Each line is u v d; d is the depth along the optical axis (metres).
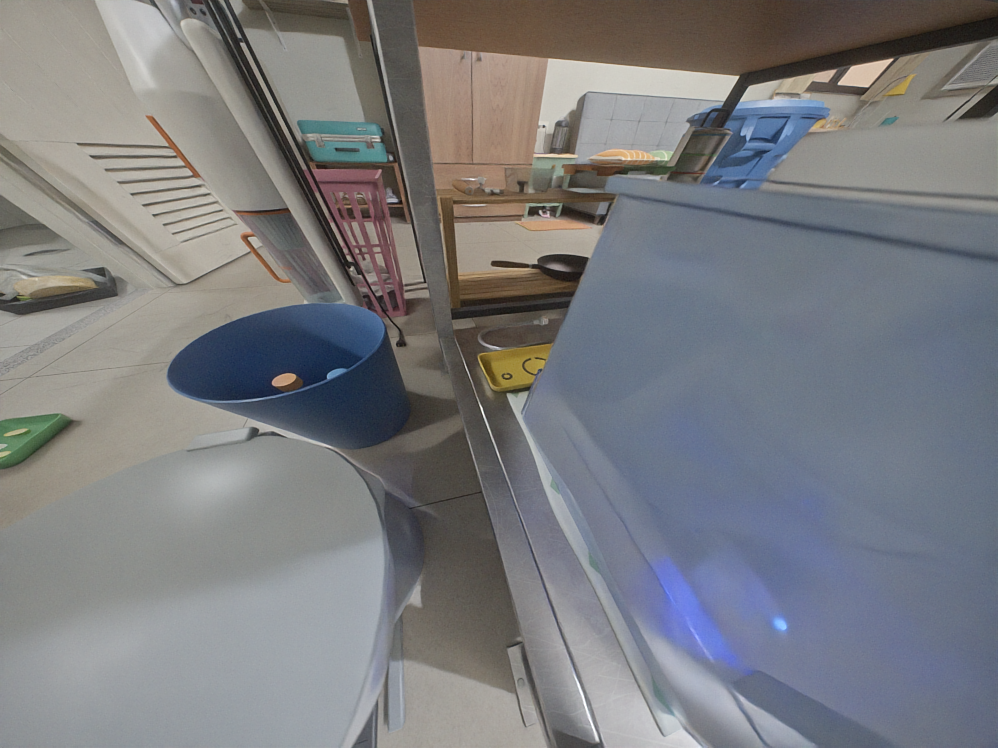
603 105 1.839
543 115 1.947
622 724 0.169
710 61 0.651
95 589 0.118
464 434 0.504
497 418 0.365
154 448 0.471
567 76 1.795
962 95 2.060
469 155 1.684
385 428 0.445
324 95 1.632
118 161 0.867
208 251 1.142
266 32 1.398
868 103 2.199
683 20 0.460
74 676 0.099
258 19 1.360
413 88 0.226
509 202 0.616
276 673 0.103
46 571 0.124
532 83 1.461
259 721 0.094
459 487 0.423
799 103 1.077
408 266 1.255
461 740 0.240
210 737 0.090
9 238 1.549
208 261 1.137
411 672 0.271
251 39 1.406
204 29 0.249
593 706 0.175
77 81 0.775
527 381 0.421
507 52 0.616
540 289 0.911
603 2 0.411
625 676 0.185
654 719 0.171
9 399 0.558
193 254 1.074
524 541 0.249
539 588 0.222
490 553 0.353
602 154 1.876
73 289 0.864
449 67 1.344
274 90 1.504
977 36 0.447
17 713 0.092
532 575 0.229
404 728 0.245
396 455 0.466
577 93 1.882
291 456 0.181
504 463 0.312
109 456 0.458
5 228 1.739
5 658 0.102
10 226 1.764
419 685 0.265
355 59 1.538
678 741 0.165
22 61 0.674
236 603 0.116
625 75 1.855
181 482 0.160
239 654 0.104
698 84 1.988
